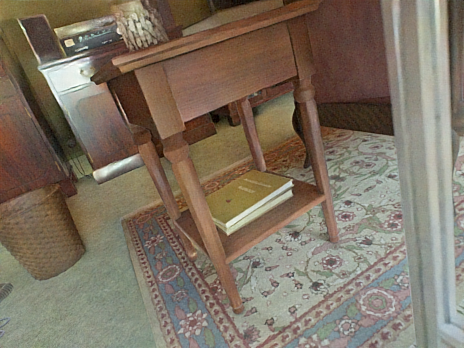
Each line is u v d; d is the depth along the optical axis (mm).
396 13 246
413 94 259
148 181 1854
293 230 958
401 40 255
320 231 914
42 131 1908
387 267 719
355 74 870
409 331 570
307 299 706
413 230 324
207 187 1475
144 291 910
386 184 1032
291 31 626
